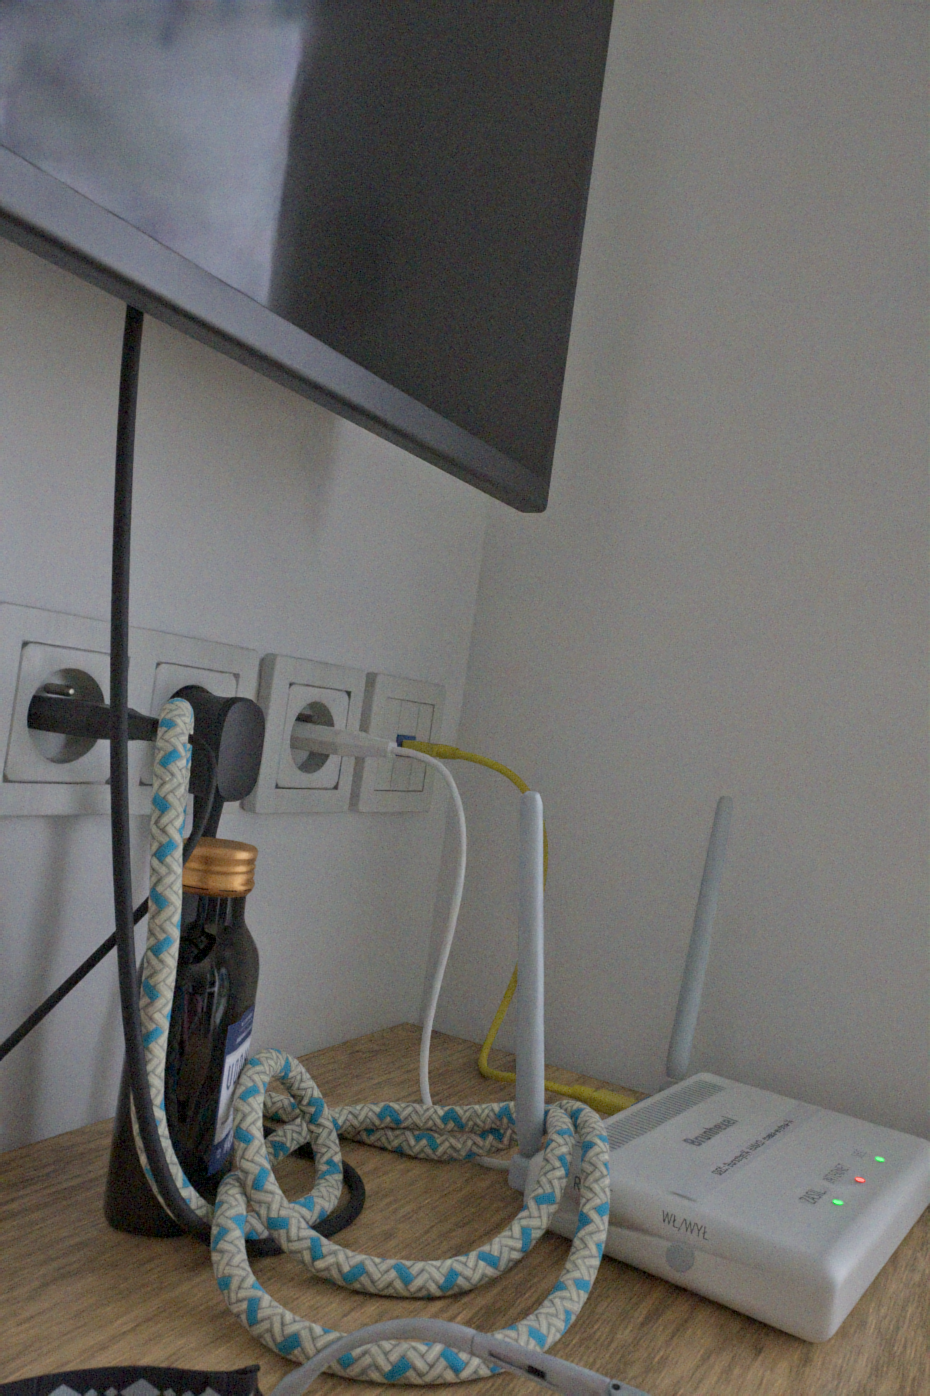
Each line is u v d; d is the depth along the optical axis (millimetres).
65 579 449
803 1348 379
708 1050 643
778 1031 625
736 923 642
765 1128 504
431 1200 456
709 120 695
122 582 365
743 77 687
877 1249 419
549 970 696
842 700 624
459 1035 723
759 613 652
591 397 718
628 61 727
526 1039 443
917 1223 501
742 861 643
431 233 446
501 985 711
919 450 616
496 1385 334
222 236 345
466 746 740
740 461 666
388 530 647
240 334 357
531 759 715
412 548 672
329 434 589
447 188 453
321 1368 302
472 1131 495
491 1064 651
